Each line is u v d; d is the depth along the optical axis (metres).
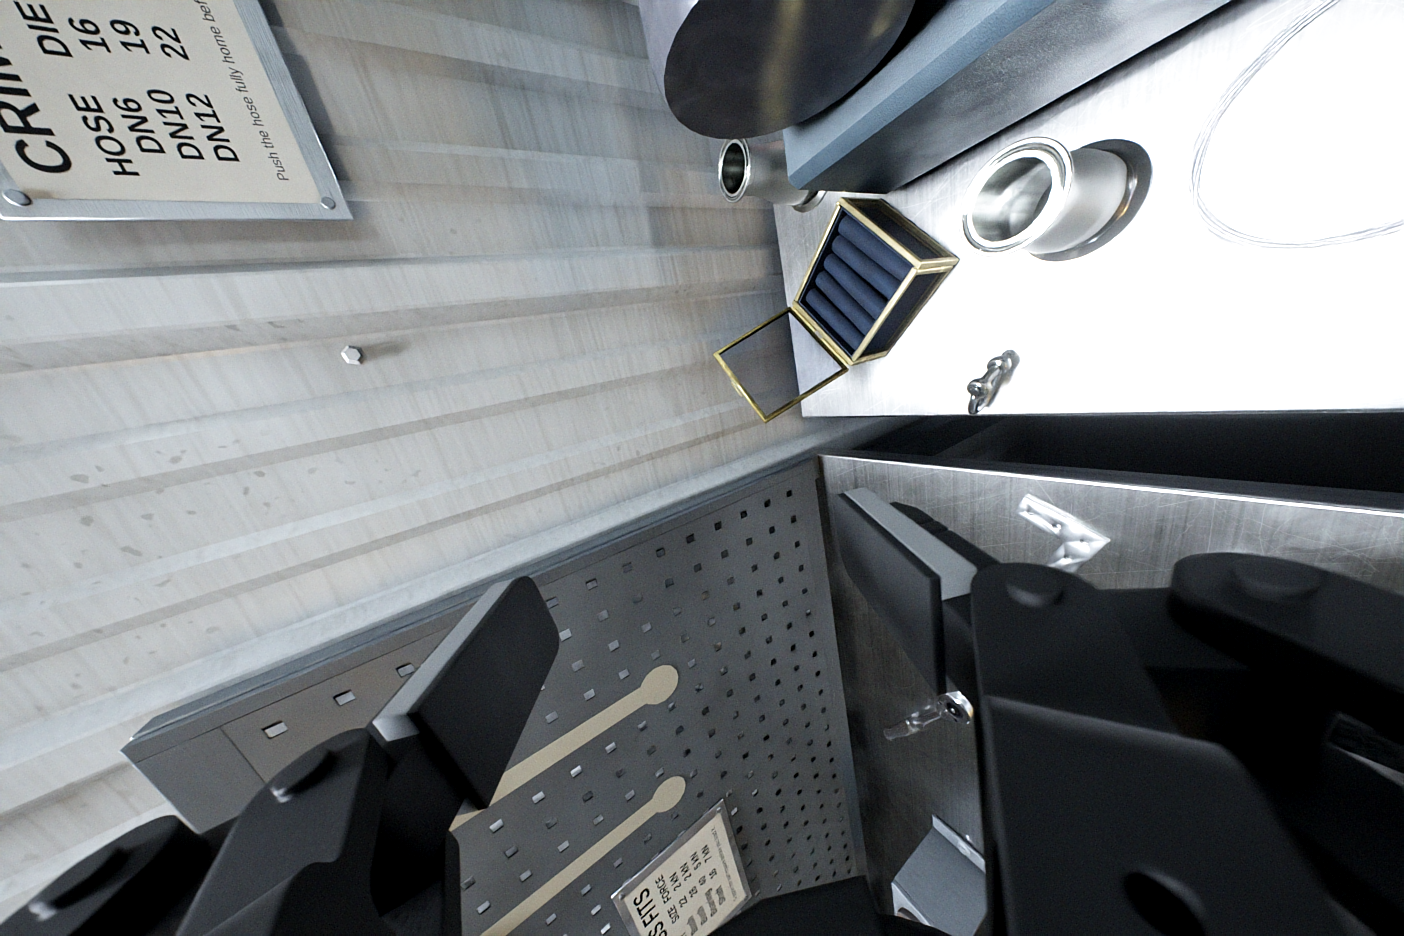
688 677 0.445
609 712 0.396
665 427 0.441
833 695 0.608
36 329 0.213
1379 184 0.167
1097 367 0.261
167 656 0.270
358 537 0.310
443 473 0.340
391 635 0.289
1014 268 0.280
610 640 0.385
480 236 0.328
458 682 0.060
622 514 0.423
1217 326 0.215
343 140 0.275
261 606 0.291
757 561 0.476
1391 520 0.191
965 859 0.527
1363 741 0.131
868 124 0.217
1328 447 0.574
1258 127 0.186
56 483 0.231
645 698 0.417
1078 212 0.204
